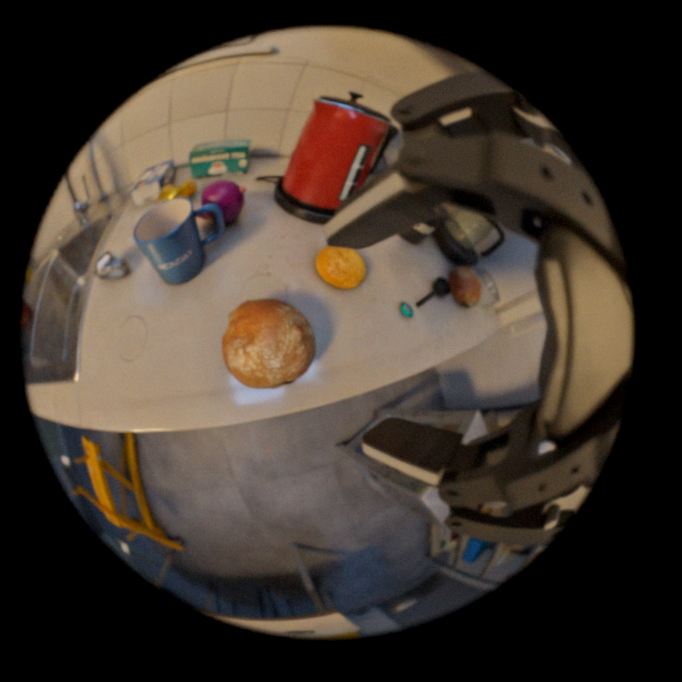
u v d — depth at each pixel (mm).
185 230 144
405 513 977
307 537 756
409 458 51
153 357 167
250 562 534
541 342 608
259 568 522
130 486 378
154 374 162
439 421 674
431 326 314
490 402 972
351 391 233
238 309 178
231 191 194
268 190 304
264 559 583
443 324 328
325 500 898
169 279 182
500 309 447
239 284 230
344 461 1022
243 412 188
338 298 269
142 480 534
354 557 736
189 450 764
